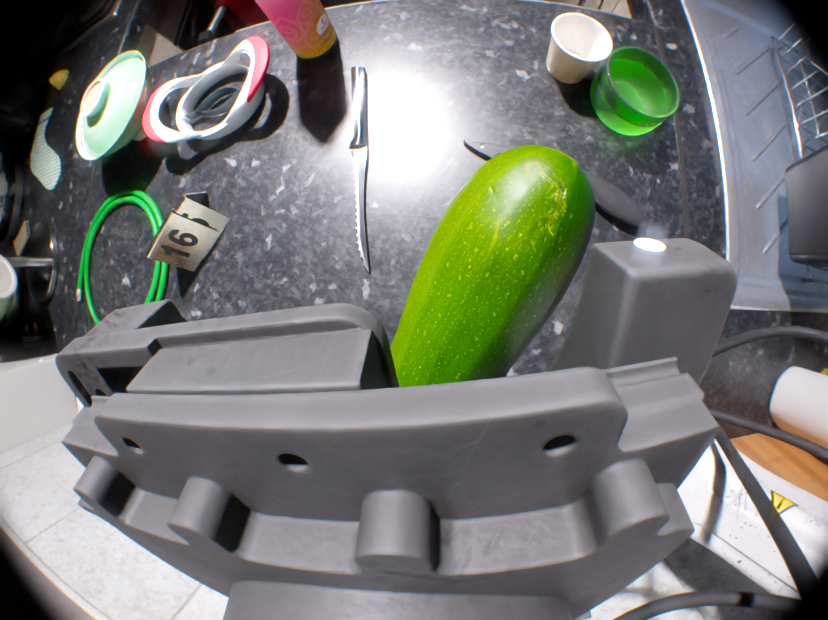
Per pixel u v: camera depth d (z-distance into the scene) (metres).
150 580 0.174
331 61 0.309
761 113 0.264
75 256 0.374
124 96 0.256
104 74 0.267
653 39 0.267
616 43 0.275
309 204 0.329
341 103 0.314
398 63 0.303
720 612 0.132
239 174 0.333
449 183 0.314
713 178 0.281
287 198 0.331
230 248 0.343
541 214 0.089
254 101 0.307
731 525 0.108
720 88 0.265
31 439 0.298
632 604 0.174
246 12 0.579
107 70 0.266
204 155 0.334
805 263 0.229
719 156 0.276
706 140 0.276
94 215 0.362
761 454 0.260
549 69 0.285
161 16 0.401
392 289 0.331
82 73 0.342
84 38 0.332
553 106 0.294
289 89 0.317
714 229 0.288
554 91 0.292
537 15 0.280
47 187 0.368
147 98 0.279
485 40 0.291
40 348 0.412
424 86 0.304
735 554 0.100
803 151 0.257
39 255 0.369
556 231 0.090
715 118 0.268
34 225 0.385
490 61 0.294
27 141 0.373
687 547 0.216
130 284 0.364
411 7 0.293
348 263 0.332
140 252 0.357
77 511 0.214
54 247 0.370
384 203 0.322
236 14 0.558
